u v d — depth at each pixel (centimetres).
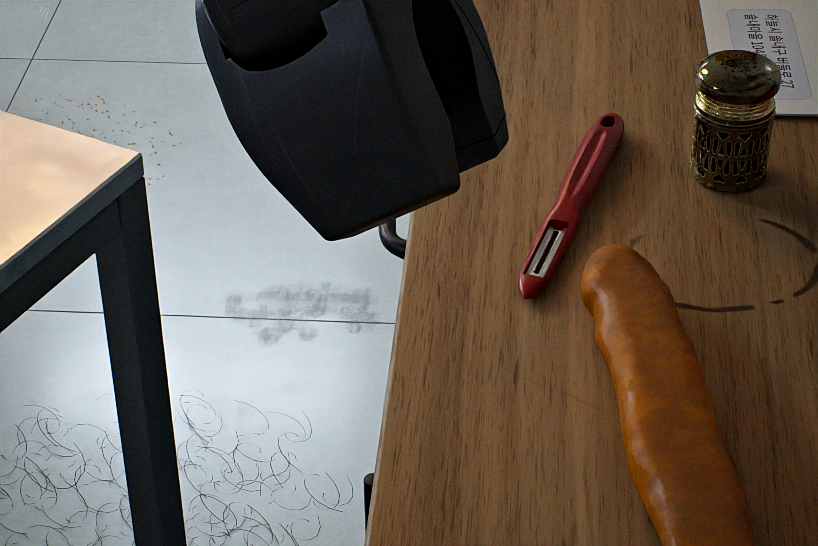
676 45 109.4
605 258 87.8
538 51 109.0
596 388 84.0
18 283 99.3
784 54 107.7
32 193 103.0
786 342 86.5
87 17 283.2
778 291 89.7
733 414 82.4
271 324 220.5
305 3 71.1
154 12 284.2
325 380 211.9
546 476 79.3
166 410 116.7
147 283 110.6
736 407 82.8
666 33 110.6
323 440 203.5
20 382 212.4
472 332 87.5
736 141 94.8
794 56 107.5
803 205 95.6
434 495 78.4
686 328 87.5
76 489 197.7
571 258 92.2
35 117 259.6
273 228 236.7
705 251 92.5
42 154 106.2
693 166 97.4
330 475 198.9
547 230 93.1
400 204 72.5
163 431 117.1
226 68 73.9
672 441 76.9
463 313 88.7
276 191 243.6
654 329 82.9
